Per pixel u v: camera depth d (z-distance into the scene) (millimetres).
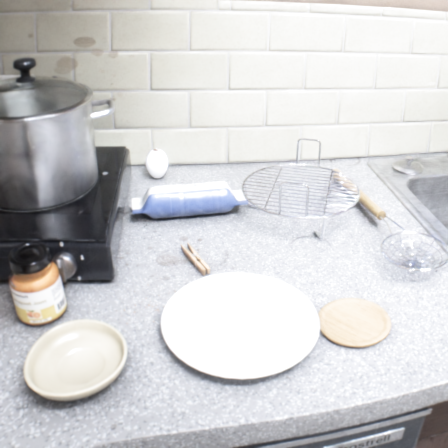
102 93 838
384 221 734
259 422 382
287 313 533
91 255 531
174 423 365
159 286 562
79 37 795
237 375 418
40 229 532
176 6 838
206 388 413
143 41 836
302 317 523
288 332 502
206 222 733
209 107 911
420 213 816
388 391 432
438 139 1095
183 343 455
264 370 431
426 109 1062
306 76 954
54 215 570
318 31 936
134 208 699
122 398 381
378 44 982
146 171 881
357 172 973
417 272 627
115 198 652
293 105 963
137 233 673
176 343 450
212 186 746
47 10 761
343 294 593
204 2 852
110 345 432
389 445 457
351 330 518
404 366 469
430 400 449
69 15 777
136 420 361
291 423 395
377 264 665
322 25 935
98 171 717
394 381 446
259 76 925
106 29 808
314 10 921
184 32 856
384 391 432
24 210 566
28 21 754
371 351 491
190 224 721
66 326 430
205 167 930
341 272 641
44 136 560
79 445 333
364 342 497
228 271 617
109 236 557
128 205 749
